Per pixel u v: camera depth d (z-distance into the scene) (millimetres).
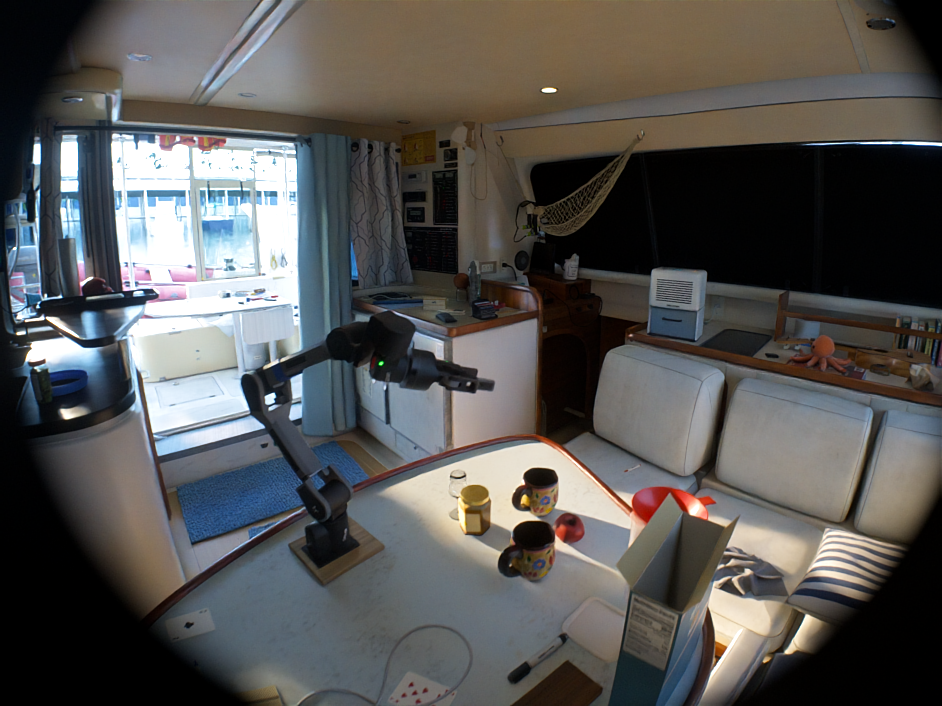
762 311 2197
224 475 2217
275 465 2346
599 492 1099
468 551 893
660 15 1041
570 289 2792
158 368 3497
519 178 2885
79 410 1016
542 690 566
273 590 756
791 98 1584
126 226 3586
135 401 1233
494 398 2134
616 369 1825
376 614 722
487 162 2661
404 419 2214
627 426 1740
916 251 1571
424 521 988
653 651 463
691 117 1906
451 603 754
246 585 760
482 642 671
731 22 1038
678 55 1319
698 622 561
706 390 1532
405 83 1755
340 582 792
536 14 1082
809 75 1367
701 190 2141
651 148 2166
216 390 3400
